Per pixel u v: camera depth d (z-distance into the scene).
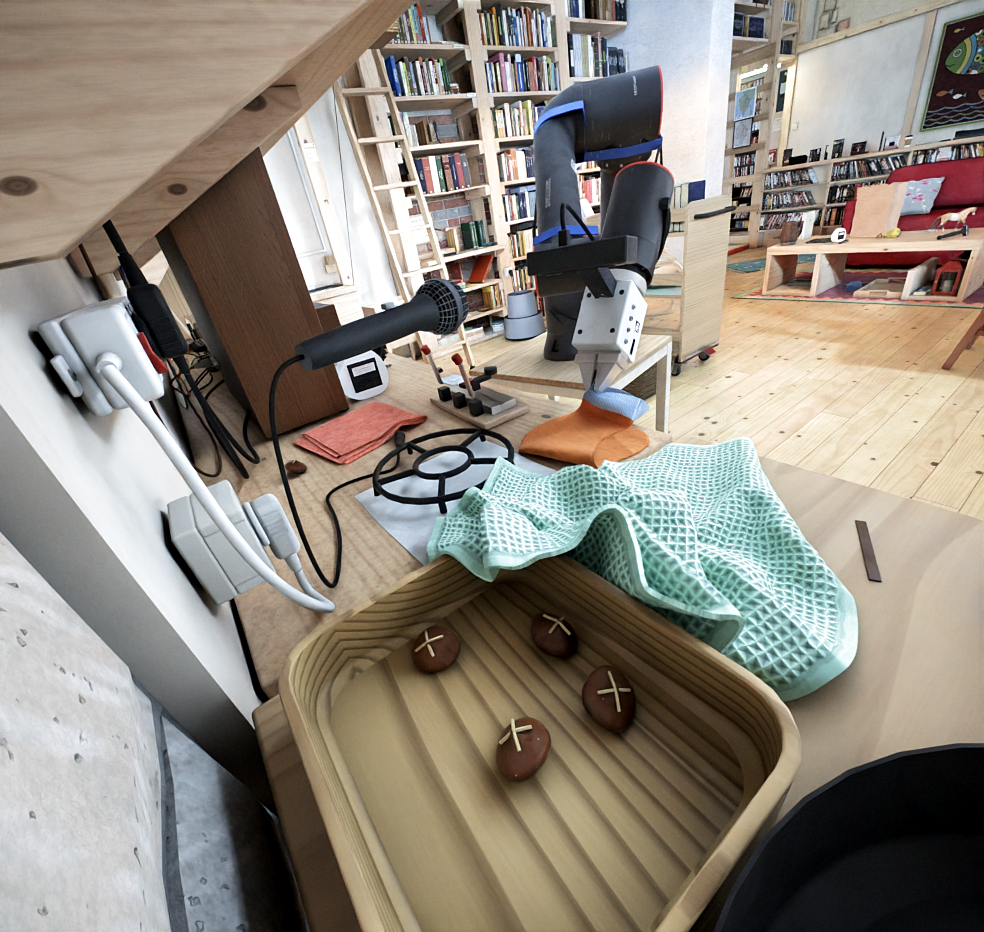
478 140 3.488
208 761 0.219
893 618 0.243
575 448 0.522
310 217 3.273
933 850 0.156
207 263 0.616
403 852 0.184
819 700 0.213
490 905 0.165
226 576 0.319
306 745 0.192
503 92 3.476
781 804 0.157
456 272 4.001
